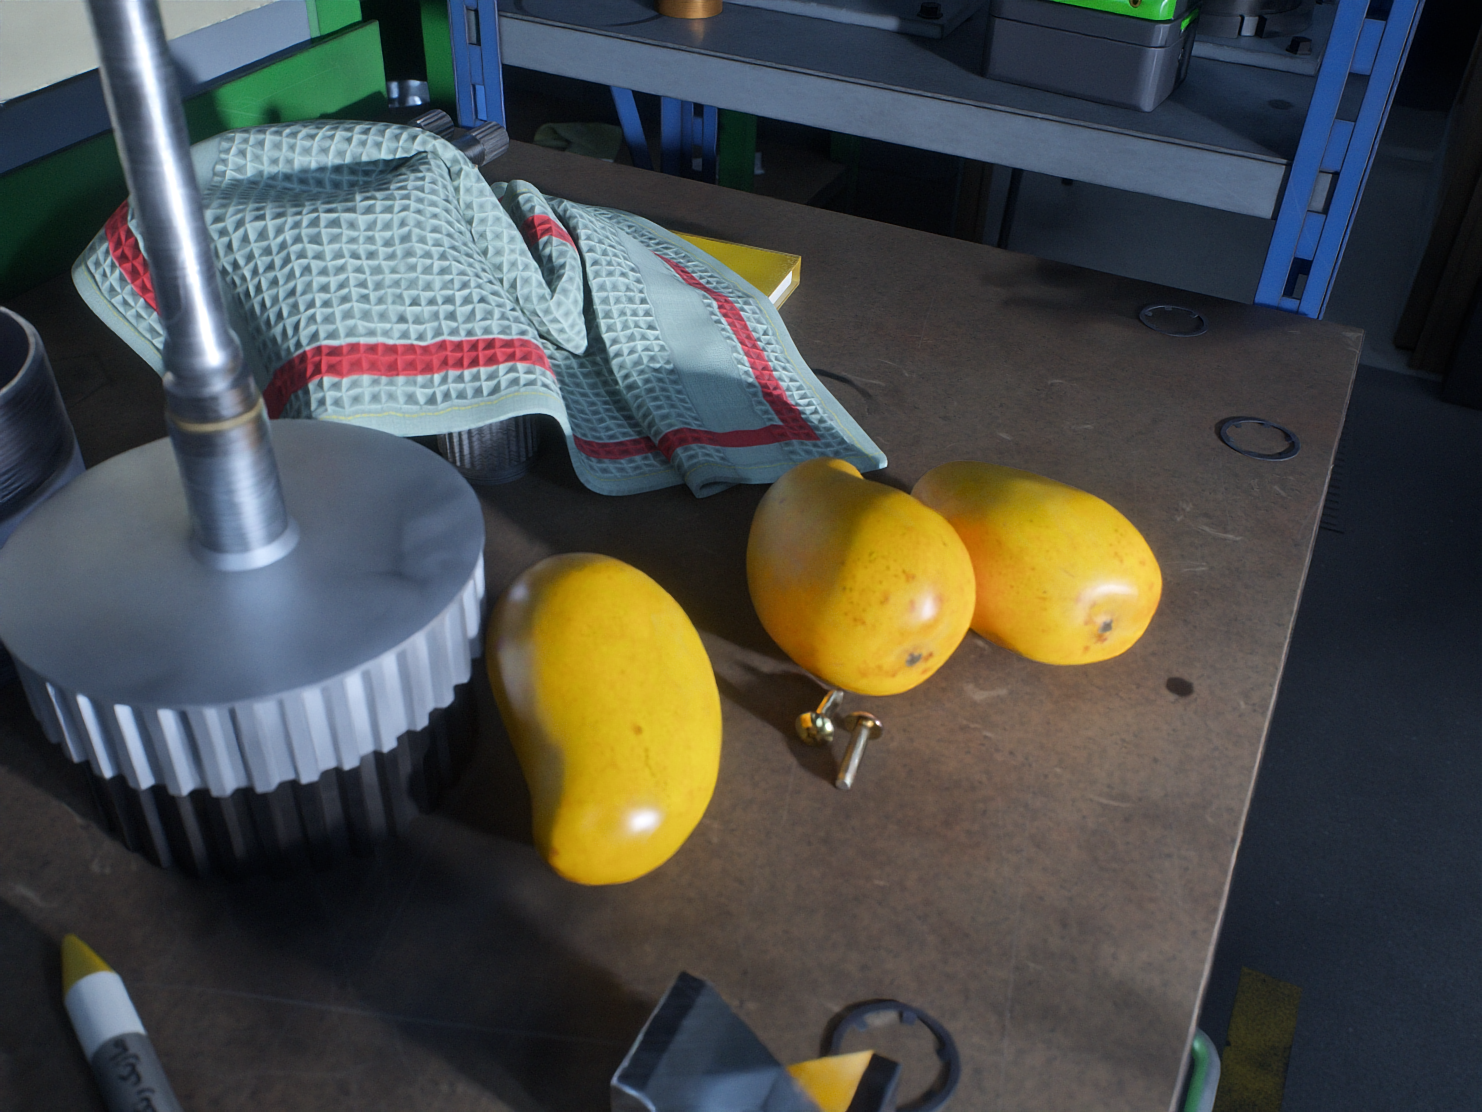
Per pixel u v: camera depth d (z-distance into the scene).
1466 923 1.534
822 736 0.470
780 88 0.837
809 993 0.398
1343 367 0.703
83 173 0.725
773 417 0.629
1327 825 1.641
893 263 0.779
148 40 0.325
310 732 0.386
